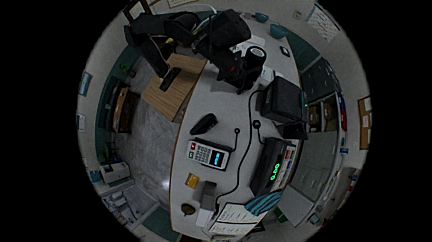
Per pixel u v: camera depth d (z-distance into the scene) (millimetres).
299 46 822
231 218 257
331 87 557
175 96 445
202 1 463
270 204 258
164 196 1008
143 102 1343
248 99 377
